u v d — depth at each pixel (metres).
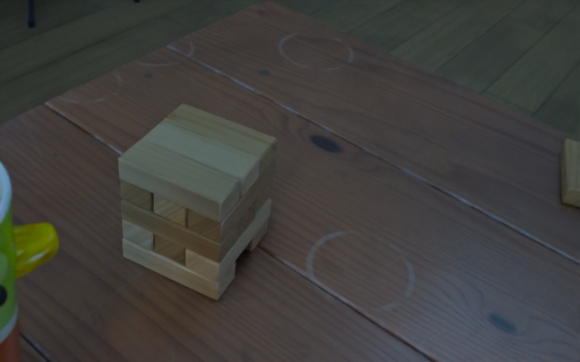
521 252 0.517
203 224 0.427
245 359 0.419
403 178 0.576
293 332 0.439
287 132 0.614
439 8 2.813
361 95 0.675
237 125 0.474
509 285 0.488
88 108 0.615
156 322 0.435
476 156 0.611
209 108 0.633
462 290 0.481
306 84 0.681
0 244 0.289
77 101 0.622
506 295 0.480
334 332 0.442
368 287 0.476
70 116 0.603
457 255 0.509
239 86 0.667
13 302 0.320
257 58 0.713
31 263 0.320
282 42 0.746
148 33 2.414
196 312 0.445
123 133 0.590
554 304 0.477
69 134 0.582
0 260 0.285
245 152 0.453
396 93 0.684
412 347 0.440
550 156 0.622
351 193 0.555
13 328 0.326
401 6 2.791
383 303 0.465
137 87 0.650
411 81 0.706
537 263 0.509
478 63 2.465
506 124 0.658
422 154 0.606
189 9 2.592
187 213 0.432
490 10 2.852
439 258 0.504
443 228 0.531
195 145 0.452
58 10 2.497
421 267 0.495
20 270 0.317
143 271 0.468
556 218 0.552
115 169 0.551
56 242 0.328
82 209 0.511
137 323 0.433
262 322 0.443
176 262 0.456
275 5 0.818
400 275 0.487
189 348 0.422
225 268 0.448
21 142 0.567
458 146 0.621
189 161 0.438
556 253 0.520
